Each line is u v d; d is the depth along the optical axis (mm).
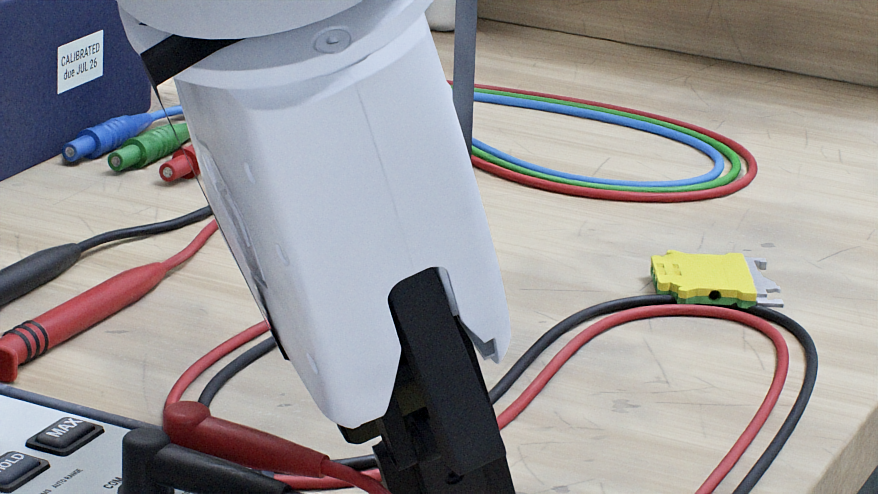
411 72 517
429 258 540
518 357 821
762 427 775
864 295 894
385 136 519
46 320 800
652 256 897
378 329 545
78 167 987
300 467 605
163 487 603
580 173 1014
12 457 616
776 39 1179
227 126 527
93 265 882
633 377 809
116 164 977
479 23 1239
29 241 902
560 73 1158
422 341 551
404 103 518
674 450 755
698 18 1194
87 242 887
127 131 1013
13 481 607
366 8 520
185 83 555
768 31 1180
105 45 1016
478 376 593
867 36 1158
